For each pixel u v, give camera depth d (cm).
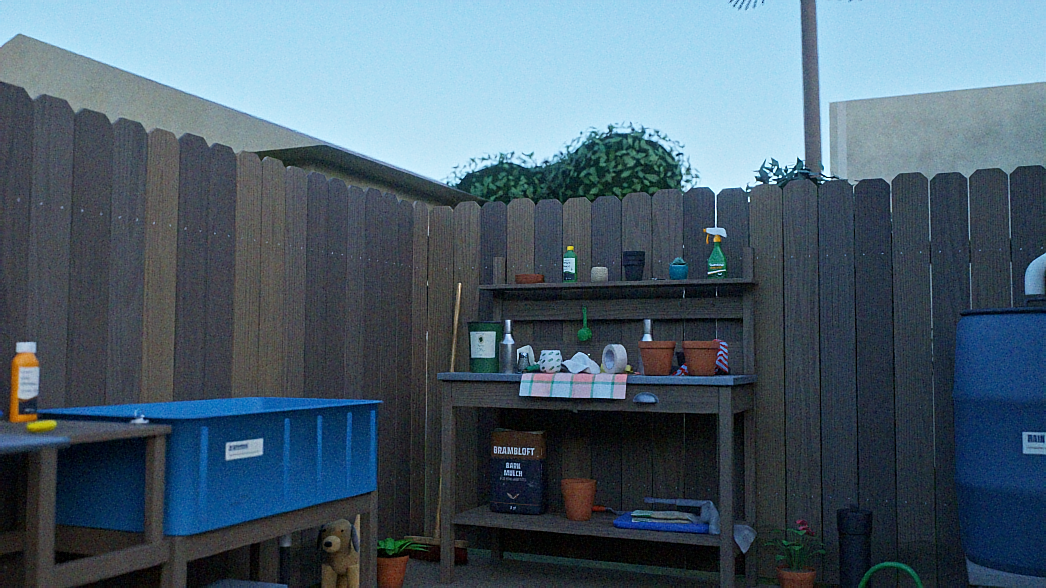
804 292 398.8
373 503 320.2
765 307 405.0
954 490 371.6
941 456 374.2
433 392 467.1
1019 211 368.1
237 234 343.8
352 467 306.0
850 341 390.4
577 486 393.0
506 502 412.2
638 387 367.9
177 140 317.3
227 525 251.9
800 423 396.4
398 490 442.9
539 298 447.2
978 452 325.6
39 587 202.2
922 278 380.7
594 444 432.1
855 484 386.4
